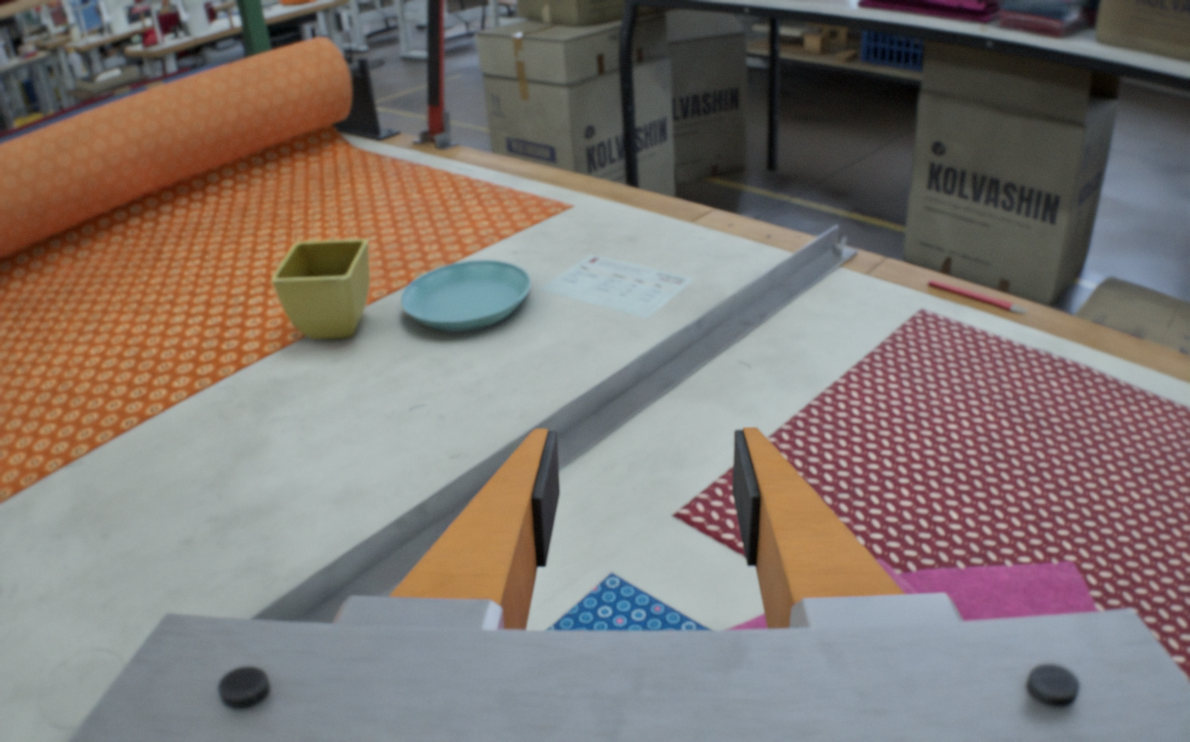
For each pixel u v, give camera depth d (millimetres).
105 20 5228
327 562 620
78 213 1147
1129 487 626
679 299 928
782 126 4357
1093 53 1820
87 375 879
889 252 3026
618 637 99
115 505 686
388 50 7012
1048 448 675
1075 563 566
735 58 3495
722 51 3450
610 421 743
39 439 777
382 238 1127
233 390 831
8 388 870
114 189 1171
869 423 721
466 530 146
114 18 5299
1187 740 75
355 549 592
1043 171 2426
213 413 798
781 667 93
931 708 85
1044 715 82
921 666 92
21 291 1104
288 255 876
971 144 2559
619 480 682
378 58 1509
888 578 128
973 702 85
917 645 95
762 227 1078
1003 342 816
